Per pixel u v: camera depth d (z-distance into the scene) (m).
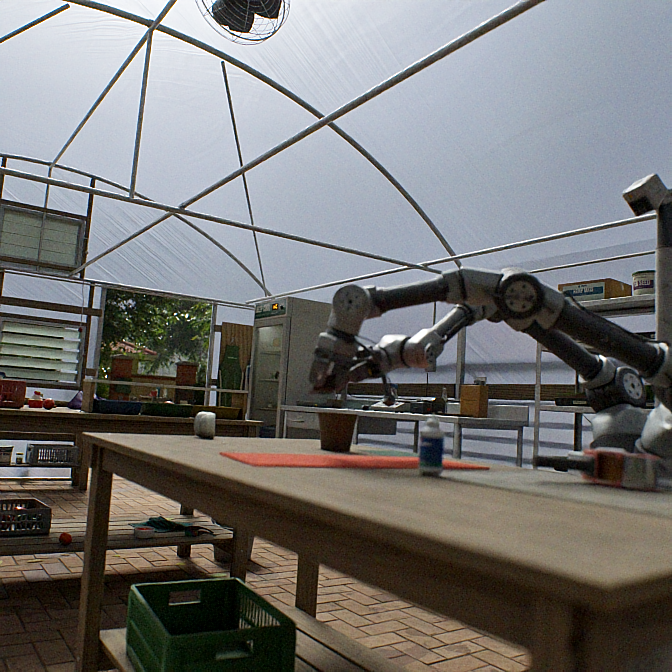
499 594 0.584
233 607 1.754
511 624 0.569
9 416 2.535
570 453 1.869
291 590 3.104
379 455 1.628
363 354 1.528
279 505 0.849
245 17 2.587
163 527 3.197
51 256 6.196
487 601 0.594
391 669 1.609
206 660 1.321
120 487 6.143
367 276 5.465
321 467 1.216
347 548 0.780
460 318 1.653
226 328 7.081
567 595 0.484
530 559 0.524
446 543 0.594
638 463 1.087
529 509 0.815
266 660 1.386
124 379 12.940
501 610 0.580
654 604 0.567
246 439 1.951
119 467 1.569
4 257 5.862
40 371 5.985
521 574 0.521
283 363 5.934
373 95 2.263
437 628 2.672
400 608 2.927
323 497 0.818
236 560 3.062
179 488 1.238
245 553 3.092
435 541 0.606
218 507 1.087
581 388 4.031
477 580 0.607
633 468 1.088
